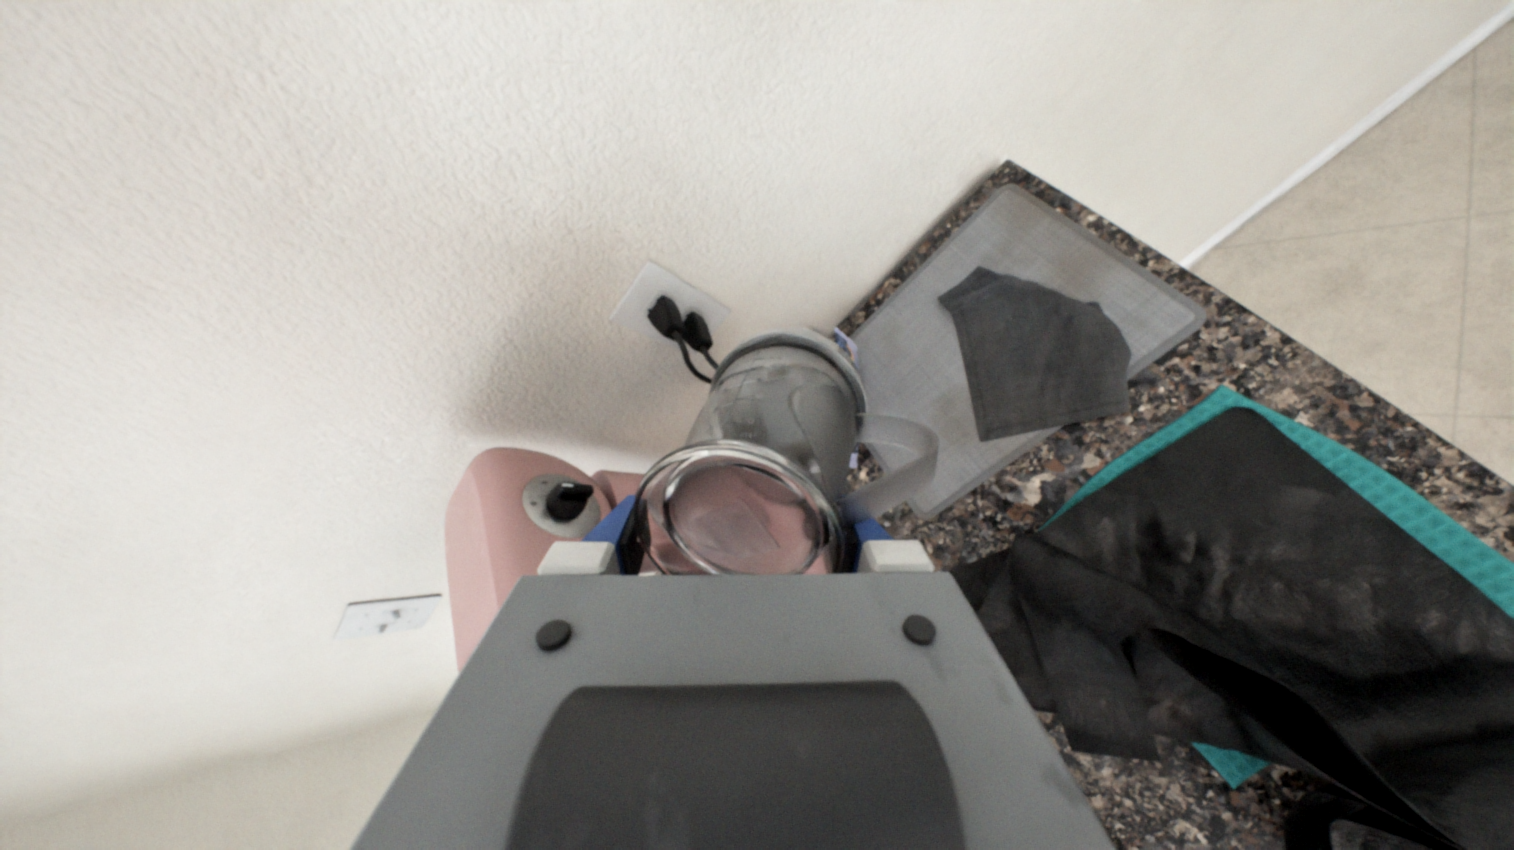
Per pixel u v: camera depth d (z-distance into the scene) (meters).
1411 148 0.778
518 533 0.312
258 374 0.290
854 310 0.548
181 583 0.397
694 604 0.084
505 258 0.309
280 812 0.774
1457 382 0.720
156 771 0.660
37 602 0.340
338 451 0.368
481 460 0.347
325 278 0.266
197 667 0.505
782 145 0.336
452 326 0.330
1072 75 0.402
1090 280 0.374
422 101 0.224
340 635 0.586
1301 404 0.287
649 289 0.381
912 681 0.070
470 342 0.348
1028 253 0.408
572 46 0.234
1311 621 0.266
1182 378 0.330
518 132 0.254
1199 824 0.293
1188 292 0.332
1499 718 0.216
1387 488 0.257
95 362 0.241
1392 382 0.768
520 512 0.324
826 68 0.303
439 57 0.214
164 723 0.565
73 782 0.575
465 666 0.070
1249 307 0.908
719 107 0.294
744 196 0.357
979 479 0.414
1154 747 0.299
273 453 0.340
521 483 0.342
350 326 0.295
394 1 0.192
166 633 0.437
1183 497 0.319
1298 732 0.221
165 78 0.178
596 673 0.070
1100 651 0.308
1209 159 0.643
